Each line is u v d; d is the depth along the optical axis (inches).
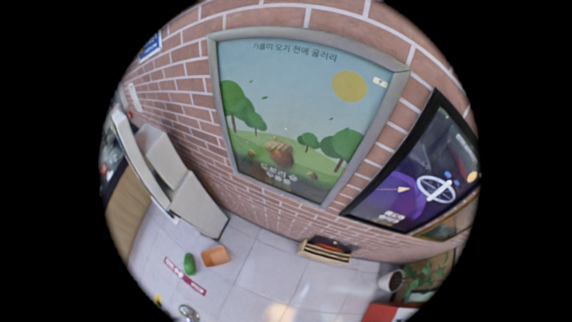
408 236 24.31
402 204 17.15
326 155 16.42
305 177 21.01
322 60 8.85
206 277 44.07
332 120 12.83
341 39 6.58
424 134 9.08
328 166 17.62
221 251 52.90
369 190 17.11
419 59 4.99
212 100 16.16
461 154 7.12
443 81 4.72
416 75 6.17
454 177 9.28
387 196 17.31
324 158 16.89
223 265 49.41
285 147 17.92
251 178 26.71
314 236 42.34
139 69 13.20
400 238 26.30
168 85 15.88
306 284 48.65
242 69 11.47
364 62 7.63
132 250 35.63
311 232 41.13
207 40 8.58
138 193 45.98
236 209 53.99
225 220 59.06
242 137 19.41
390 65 6.47
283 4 5.56
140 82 16.77
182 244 50.24
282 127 15.71
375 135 11.44
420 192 13.95
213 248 48.46
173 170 25.82
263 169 23.52
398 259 42.70
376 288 44.76
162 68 12.94
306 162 18.56
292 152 18.14
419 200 14.98
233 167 25.92
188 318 25.15
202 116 19.34
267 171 23.30
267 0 5.30
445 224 15.36
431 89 6.07
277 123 15.52
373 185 16.15
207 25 7.51
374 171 15.53
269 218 44.81
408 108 8.63
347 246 41.01
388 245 31.93
